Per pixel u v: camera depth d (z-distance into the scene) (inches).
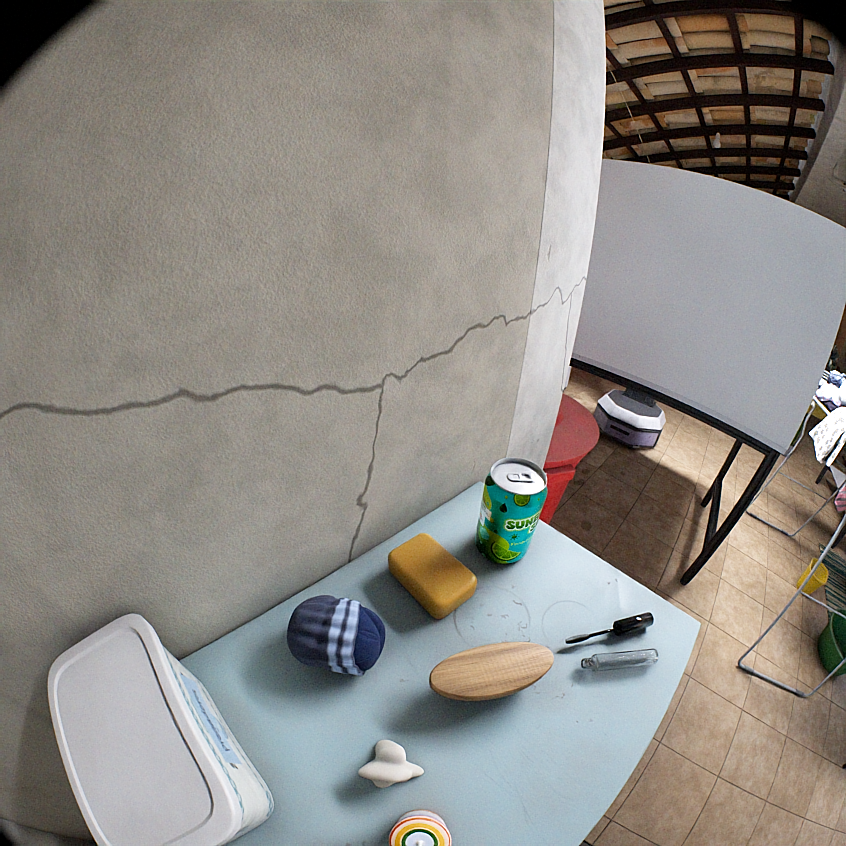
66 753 2.51
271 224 6.32
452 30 4.91
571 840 5.36
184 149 3.75
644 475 72.03
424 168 8.09
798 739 18.71
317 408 10.11
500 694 8.87
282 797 6.23
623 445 82.51
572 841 5.33
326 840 5.28
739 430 32.98
